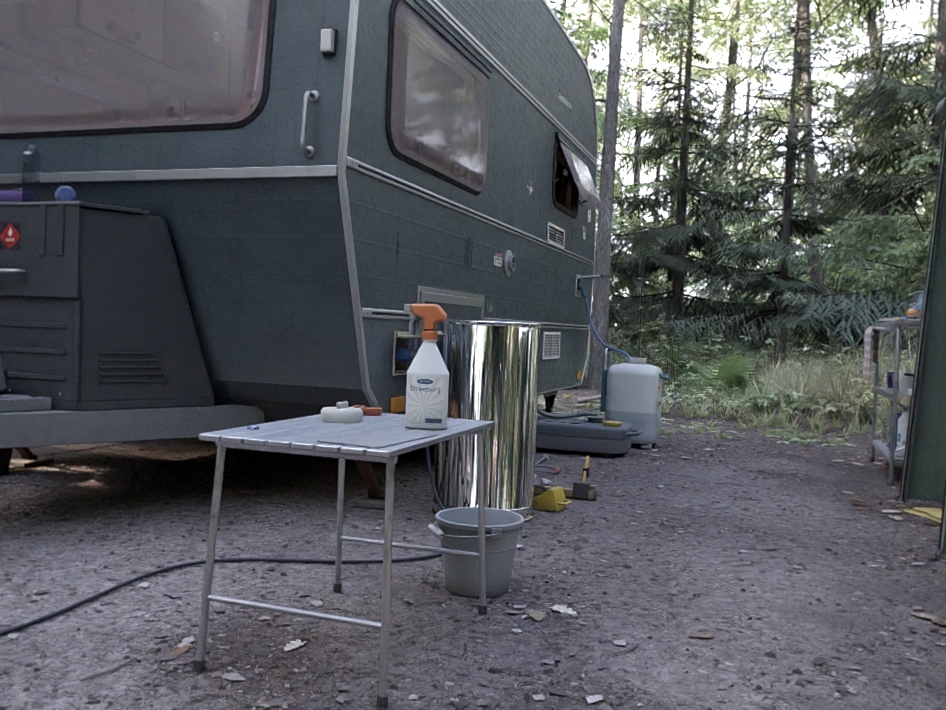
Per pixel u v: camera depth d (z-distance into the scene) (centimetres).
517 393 305.6
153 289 279.8
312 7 264.4
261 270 277.7
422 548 211.8
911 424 367.6
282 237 271.0
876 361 472.7
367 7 267.9
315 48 263.0
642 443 519.3
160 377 282.9
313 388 287.2
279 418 308.4
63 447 436.9
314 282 272.8
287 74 265.5
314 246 268.4
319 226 265.5
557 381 524.4
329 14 262.3
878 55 1145.1
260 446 165.7
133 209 273.2
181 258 286.4
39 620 189.8
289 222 268.5
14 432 253.6
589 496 355.0
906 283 824.5
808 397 806.8
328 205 262.1
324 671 169.5
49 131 293.7
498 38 388.5
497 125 393.0
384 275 288.6
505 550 221.1
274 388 293.4
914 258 684.5
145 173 279.1
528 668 175.7
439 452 313.5
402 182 297.1
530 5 433.0
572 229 542.5
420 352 187.0
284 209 267.6
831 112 1536.0
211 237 279.7
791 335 1472.1
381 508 321.4
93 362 267.8
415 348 315.4
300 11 265.7
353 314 272.0
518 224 431.5
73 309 264.2
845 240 751.2
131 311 275.2
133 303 275.5
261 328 285.2
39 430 258.1
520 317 442.8
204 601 168.0
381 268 286.2
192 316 292.9
